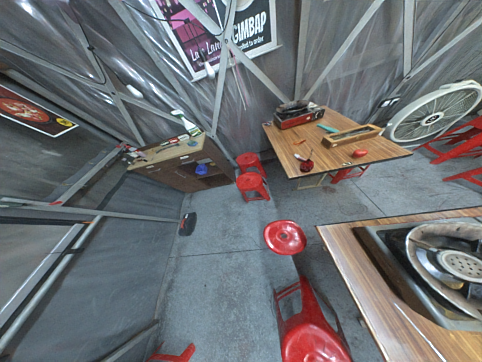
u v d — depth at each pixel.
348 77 1.766
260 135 1.620
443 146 1.215
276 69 0.984
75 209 0.744
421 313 0.265
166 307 1.016
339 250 0.404
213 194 1.695
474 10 1.301
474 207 0.379
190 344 0.832
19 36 1.279
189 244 1.319
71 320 0.653
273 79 1.045
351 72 1.129
